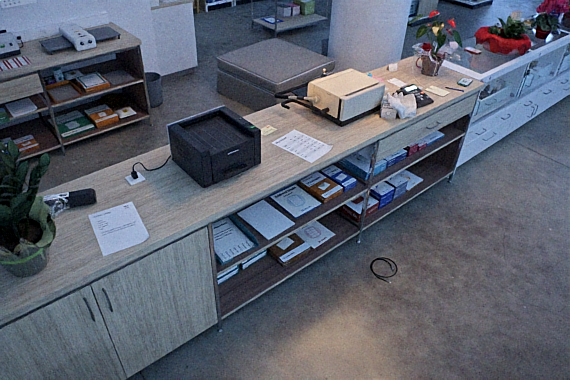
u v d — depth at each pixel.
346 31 4.947
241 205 2.175
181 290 2.227
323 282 2.988
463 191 3.811
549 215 3.585
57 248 1.876
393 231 3.396
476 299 2.896
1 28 3.801
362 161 3.082
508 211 3.614
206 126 2.328
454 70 3.492
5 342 1.678
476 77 3.393
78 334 1.914
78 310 1.845
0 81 3.408
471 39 6.918
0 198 1.533
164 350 2.392
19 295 1.674
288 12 6.925
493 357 2.559
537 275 3.068
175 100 5.000
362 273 3.058
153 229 1.985
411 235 3.366
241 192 2.208
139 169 2.340
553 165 4.168
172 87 5.261
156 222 2.021
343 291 2.931
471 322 2.752
